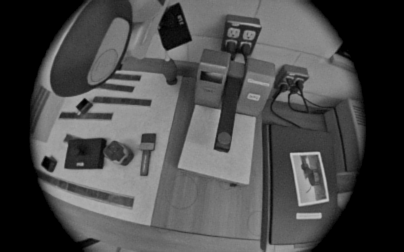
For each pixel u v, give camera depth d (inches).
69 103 19.88
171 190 15.78
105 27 3.93
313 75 21.52
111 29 4.28
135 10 6.05
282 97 28.11
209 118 16.67
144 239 13.79
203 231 14.25
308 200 17.44
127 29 5.16
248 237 14.01
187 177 16.33
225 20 16.42
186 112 19.50
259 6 14.23
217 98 15.46
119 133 18.22
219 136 12.10
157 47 21.44
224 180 14.34
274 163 19.37
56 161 16.55
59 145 17.38
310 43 16.79
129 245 13.48
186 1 14.92
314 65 19.76
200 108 17.16
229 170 14.49
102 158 16.48
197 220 14.66
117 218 14.51
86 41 3.79
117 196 15.37
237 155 15.08
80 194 15.22
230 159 14.92
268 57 20.28
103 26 3.87
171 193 15.66
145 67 22.47
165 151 17.44
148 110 19.55
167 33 13.15
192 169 14.48
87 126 18.51
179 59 23.17
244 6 14.55
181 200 15.40
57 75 3.86
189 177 16.34
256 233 14.15
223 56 14.21
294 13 13.95
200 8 15.49
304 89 24.87
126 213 14.73
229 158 14.95
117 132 18.27
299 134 21.05
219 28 17.49
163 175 16.37
